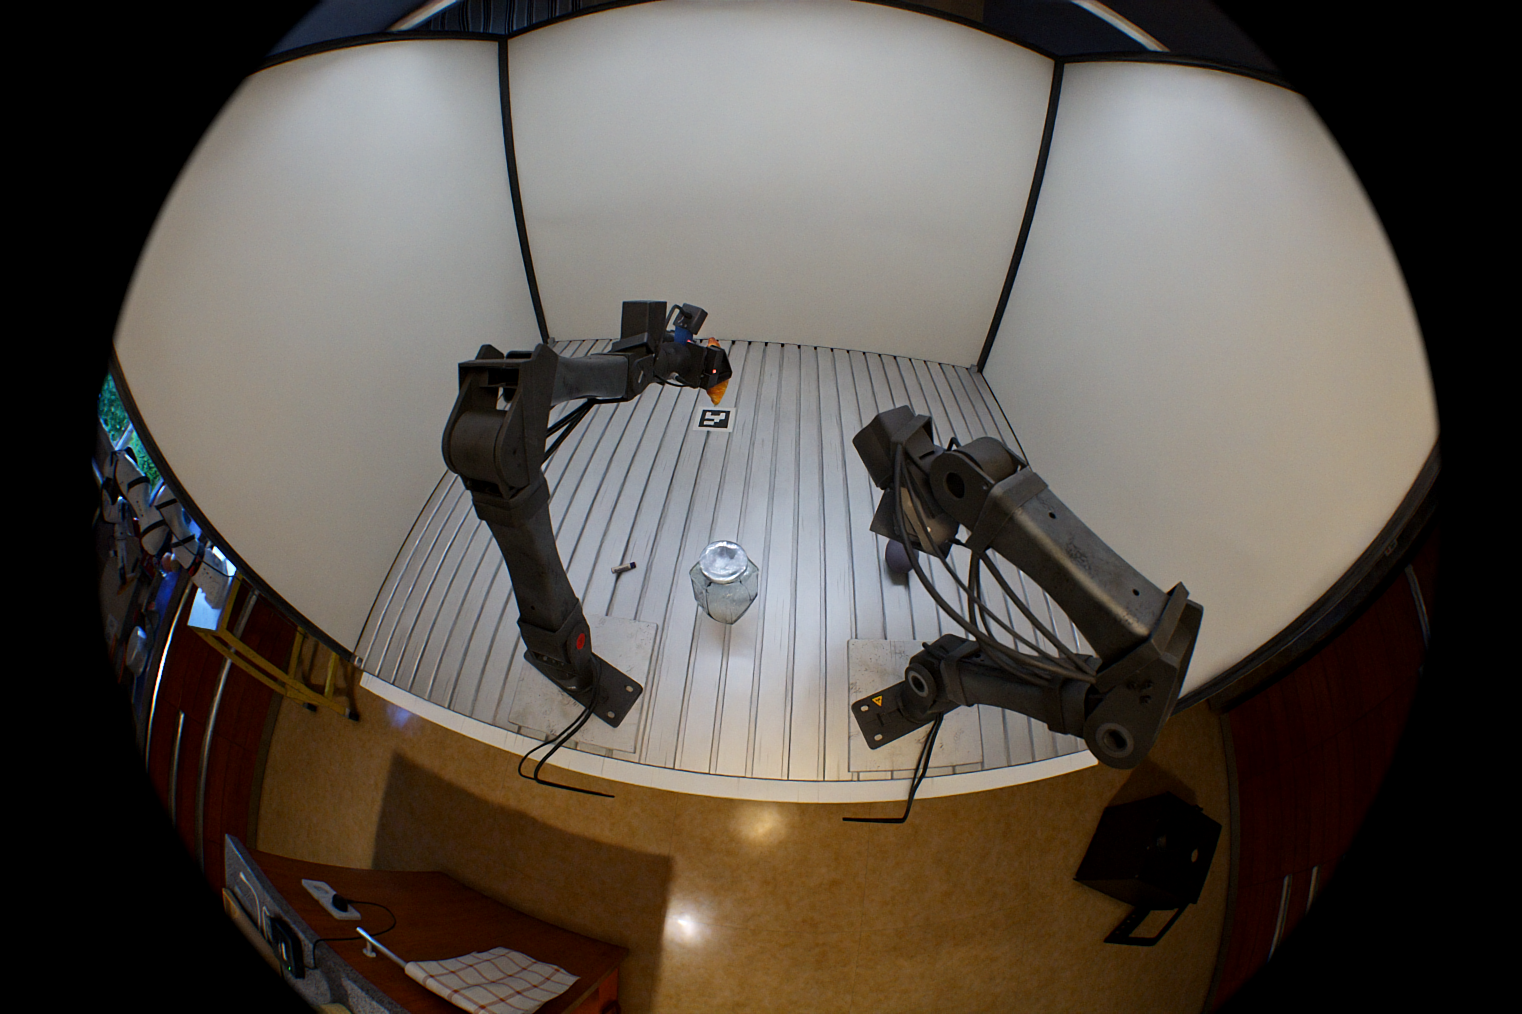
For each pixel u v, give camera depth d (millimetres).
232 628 668
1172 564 450
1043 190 712
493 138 635
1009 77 516
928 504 375
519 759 1098
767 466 868
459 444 294
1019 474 303
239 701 611
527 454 325
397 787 903
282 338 304
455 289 730
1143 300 484
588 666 515
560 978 390
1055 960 589
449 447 300
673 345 637
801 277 1046
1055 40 892
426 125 412
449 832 860
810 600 676
